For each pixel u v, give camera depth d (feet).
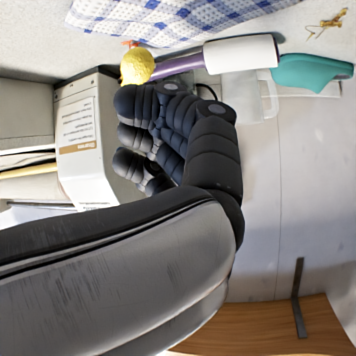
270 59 0.816
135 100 0.358
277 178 1.781
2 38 0.521
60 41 0.685
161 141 0.521
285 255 1.833
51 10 0.476
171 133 0.442
